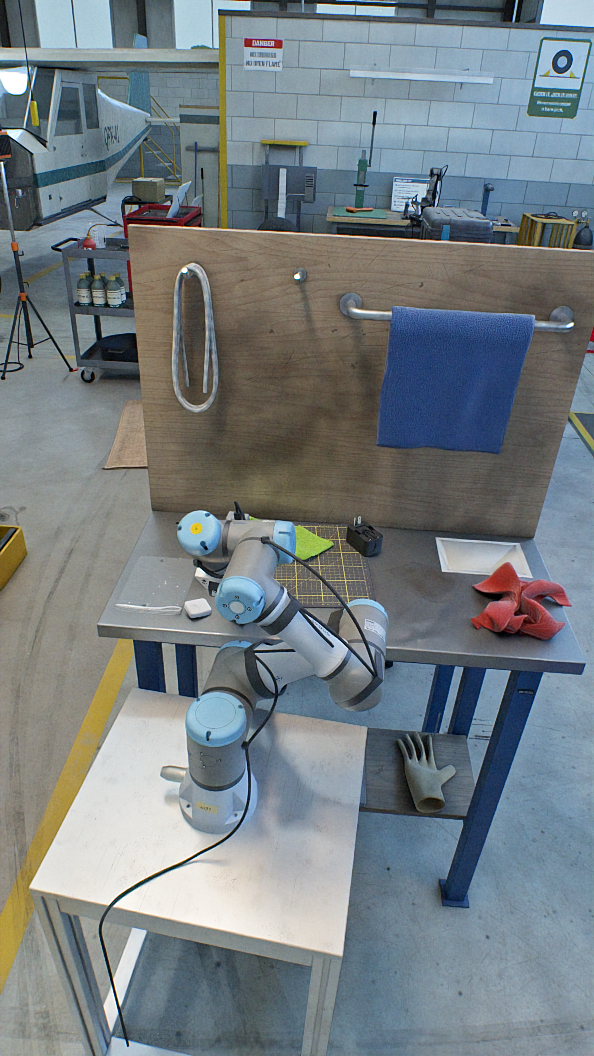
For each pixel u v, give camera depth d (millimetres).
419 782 1595
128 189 14738
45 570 2804
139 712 1230
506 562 1347
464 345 1192
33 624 2516
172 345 1328
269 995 1493
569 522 3310
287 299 1264
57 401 4350
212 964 1543
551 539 3170
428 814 1575
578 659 1177
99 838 1016
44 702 2195
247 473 1473
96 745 2058
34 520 3128
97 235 4357
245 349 1322
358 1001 1490
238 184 6434
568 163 6132
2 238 9190
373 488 1470
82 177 6999
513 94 5875
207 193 9012
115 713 2169
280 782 1115
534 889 1725
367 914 1656
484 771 1435
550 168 6165
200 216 5970
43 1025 1423
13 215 6120
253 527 938
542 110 5922
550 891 1722
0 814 1845
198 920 920
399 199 6277
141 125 9987
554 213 6367
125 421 4104
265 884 967
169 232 1214
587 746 2130
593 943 1614
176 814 1057
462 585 1349
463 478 1441
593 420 4425
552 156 6112
